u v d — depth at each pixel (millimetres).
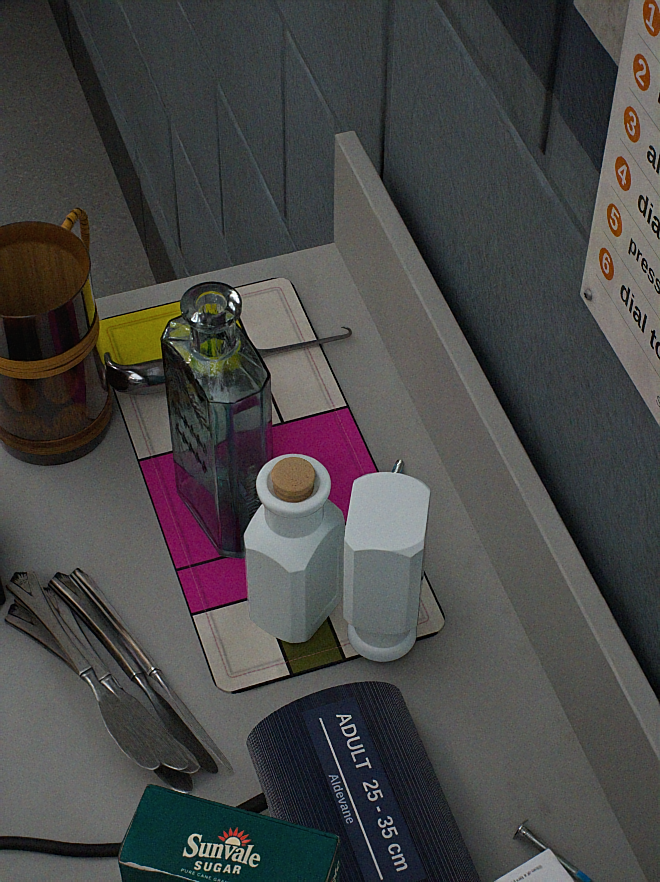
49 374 1014
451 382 1018
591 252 815
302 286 1184
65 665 987
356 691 916
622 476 869
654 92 707
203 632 999
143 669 986
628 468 858
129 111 2209
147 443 1090
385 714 912
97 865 908
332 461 1081
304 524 923
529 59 846
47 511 1058
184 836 728
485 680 982
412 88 1041
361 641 975
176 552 1035
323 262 1199
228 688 975
